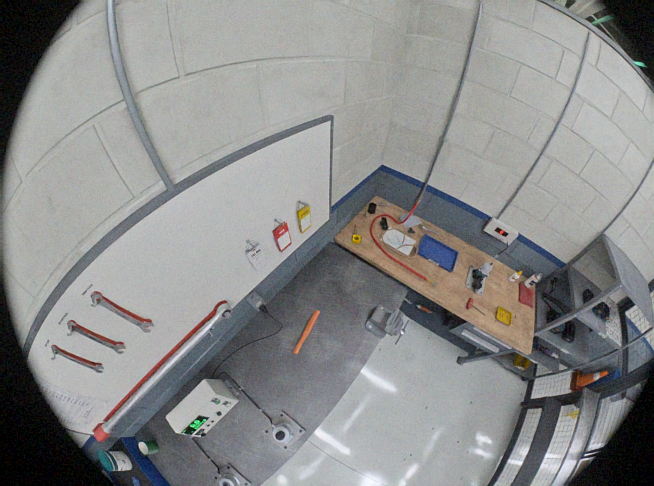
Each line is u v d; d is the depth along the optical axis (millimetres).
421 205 1524
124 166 250
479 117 879
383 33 670
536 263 1078
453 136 1049
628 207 396
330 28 468
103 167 209
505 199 1044
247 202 579
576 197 683
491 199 1110
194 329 587
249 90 411
